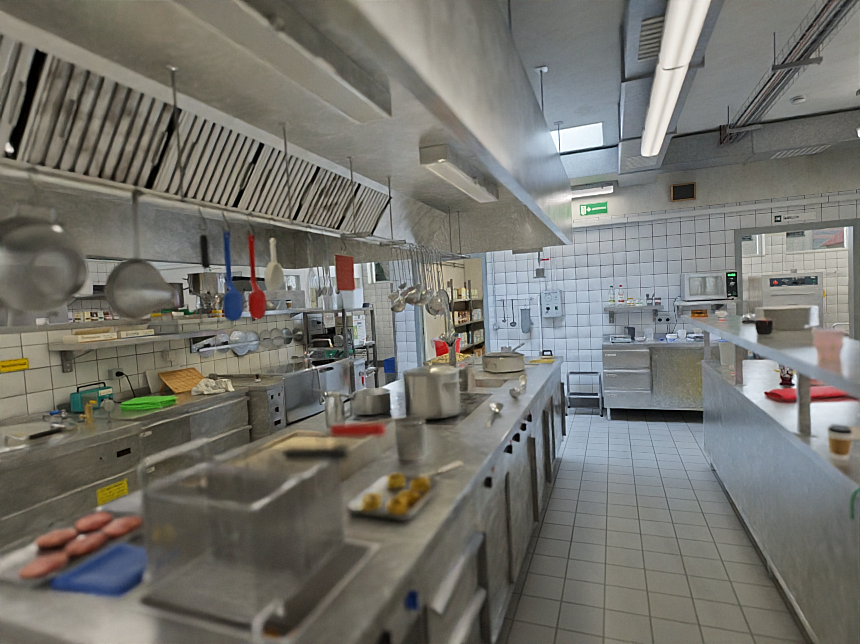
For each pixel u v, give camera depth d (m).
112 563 1.117
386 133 2.482
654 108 2.774
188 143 2.072
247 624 1.257
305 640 0.836
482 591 1.610
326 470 1.087
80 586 1.027
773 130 4.672
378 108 1.922
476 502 1.659
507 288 6.468
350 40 1.586
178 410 3.219
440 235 5.013
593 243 6.038
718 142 4.843
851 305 5.180
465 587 1.512
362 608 0.915
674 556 2.687
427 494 1.426
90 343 3.054
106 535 1.249
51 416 2.979
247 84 1.856
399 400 2.799
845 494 1.506
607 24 2.832
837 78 3.784
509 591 2.157
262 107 2.077
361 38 0.800
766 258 8.323
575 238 6.111
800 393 1.903
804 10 2.799
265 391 3.813
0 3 1.306
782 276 7.544
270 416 3.841
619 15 2.746
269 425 3.821
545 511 3.327
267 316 5.141
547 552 2.801
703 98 4.042
